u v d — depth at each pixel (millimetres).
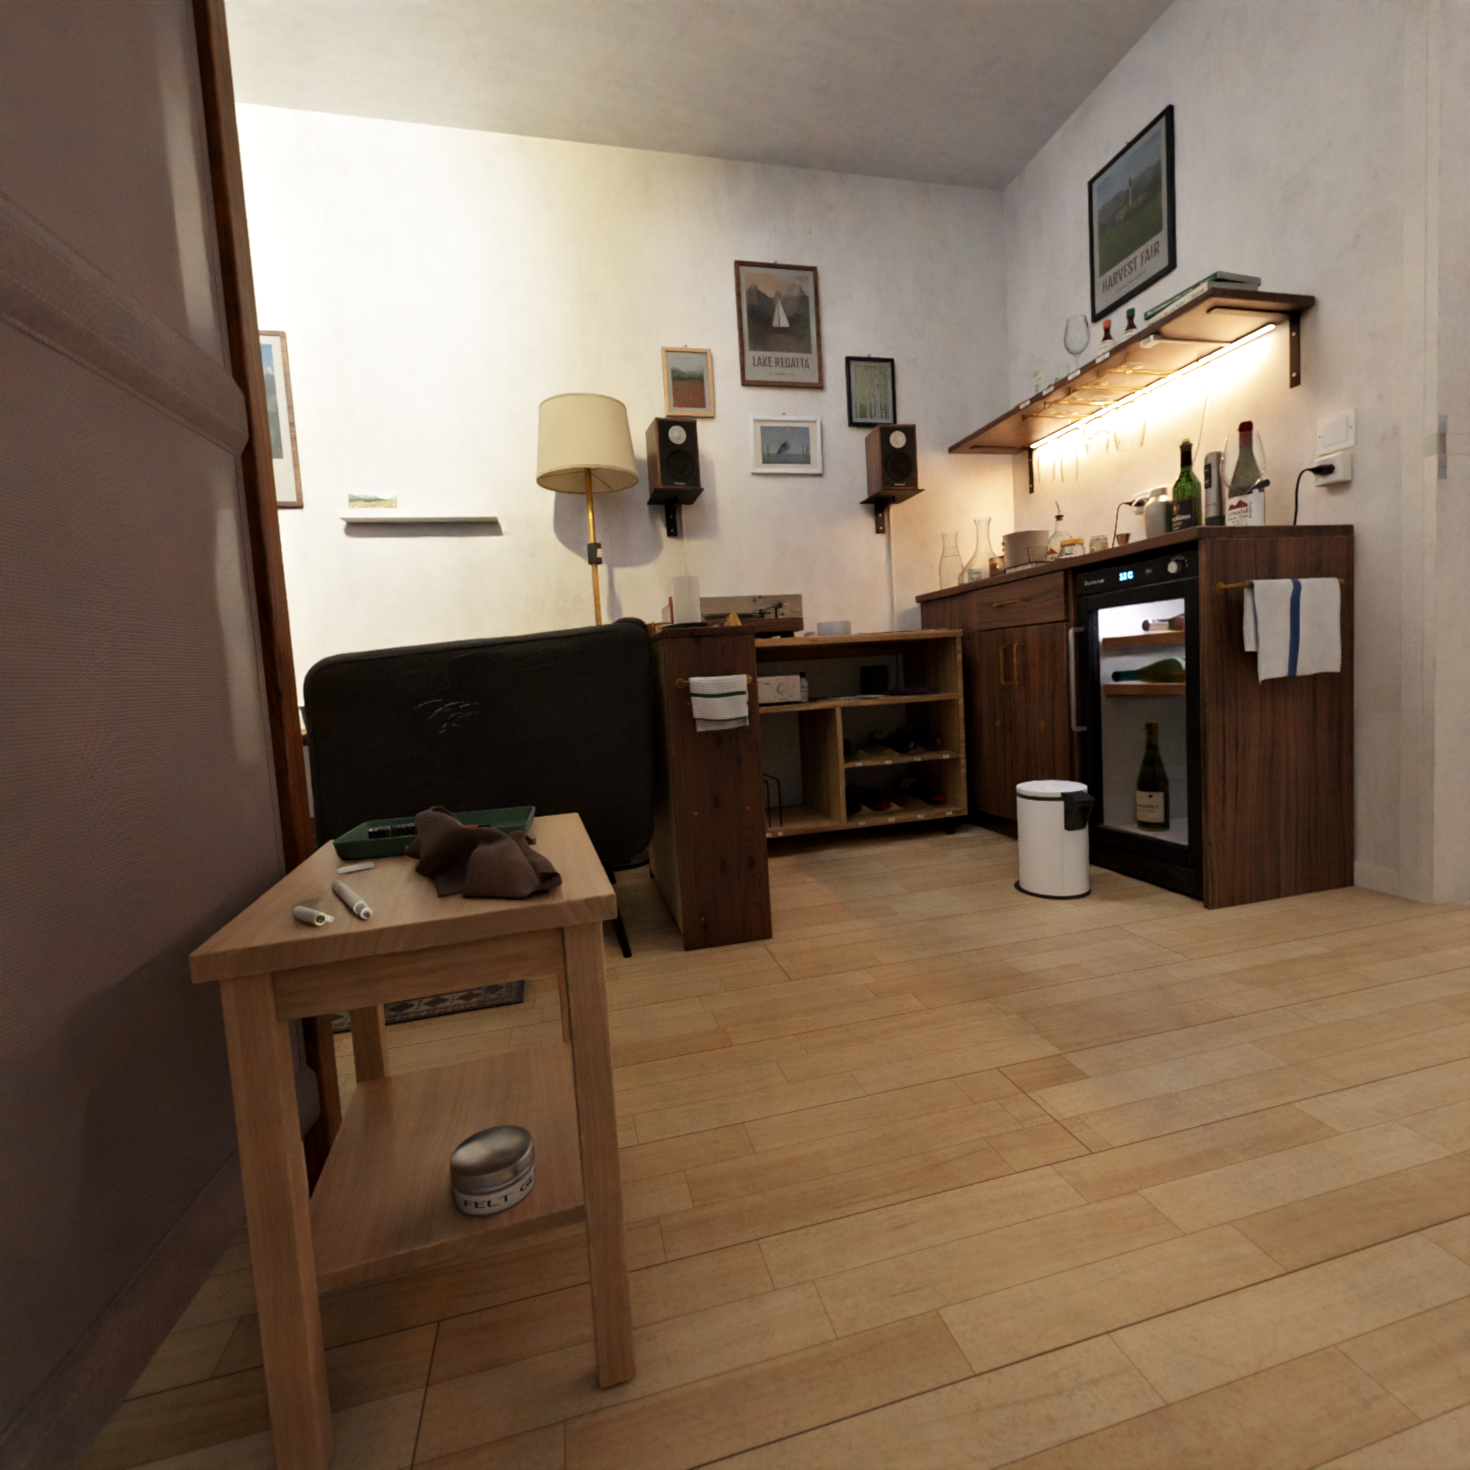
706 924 1628
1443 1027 1124
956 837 2516
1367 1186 809
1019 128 2566
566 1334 685
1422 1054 1055
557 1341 678
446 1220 636
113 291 609
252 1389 649
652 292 2593
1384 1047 1079
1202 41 2021
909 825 2746
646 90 2302
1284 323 1861
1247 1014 1199
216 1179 671
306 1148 876
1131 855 1932
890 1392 612
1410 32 1542
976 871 2099
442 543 2470
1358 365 1701
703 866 1619
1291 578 1683
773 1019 1280
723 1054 1172
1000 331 2937
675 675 1579
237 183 823
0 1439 437
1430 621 1588
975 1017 1244
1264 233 1893
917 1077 1074
